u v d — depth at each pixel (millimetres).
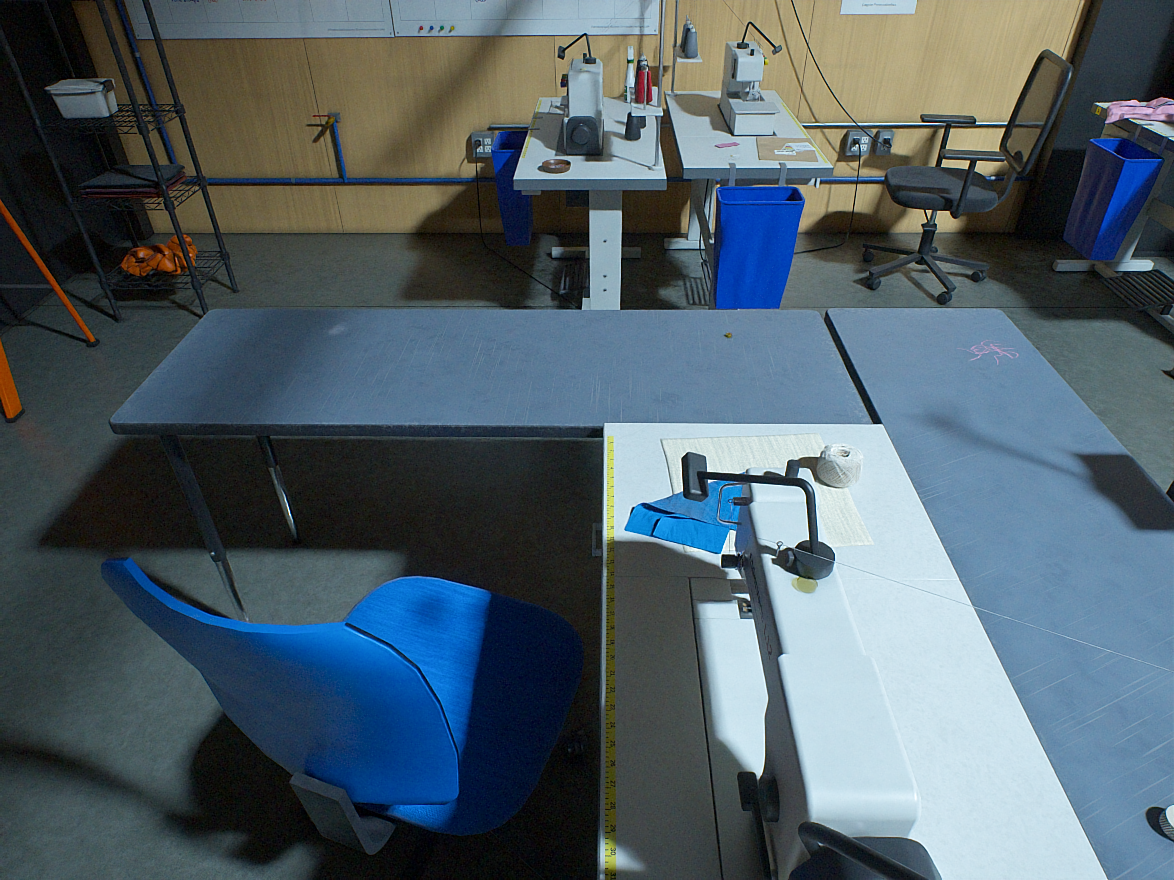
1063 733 949
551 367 1667
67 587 2158
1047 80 3147
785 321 1826
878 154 3903
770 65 3716
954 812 851
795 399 1556
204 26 3671
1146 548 1205
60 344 3291
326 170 4076
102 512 2412
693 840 829
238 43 3719
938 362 1666
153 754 1743
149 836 1594
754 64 2999
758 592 851
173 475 2558
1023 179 3982
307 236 4251
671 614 1083
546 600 2100
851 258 3928
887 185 3492
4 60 3409
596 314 1865
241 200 4186
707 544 1189
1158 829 853
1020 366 1649
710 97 3567
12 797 1665
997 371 1634
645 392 1583
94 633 2025
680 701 969
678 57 3279
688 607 1092
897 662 1013
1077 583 1148
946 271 3789
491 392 1589
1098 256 3221
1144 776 903
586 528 2329
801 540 870
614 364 1674
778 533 880
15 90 3473
